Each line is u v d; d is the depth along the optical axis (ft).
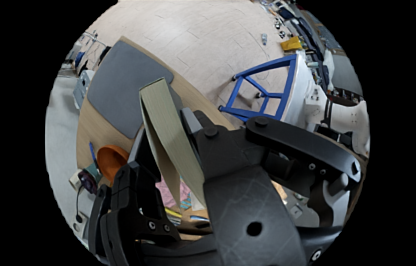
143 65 0.469
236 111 1.945
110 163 0.591
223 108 2.629
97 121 0.496
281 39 2.317
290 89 0.843
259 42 2.387
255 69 1.646
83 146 0.490
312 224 1.806
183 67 2.420
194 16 1.613
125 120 0.571
